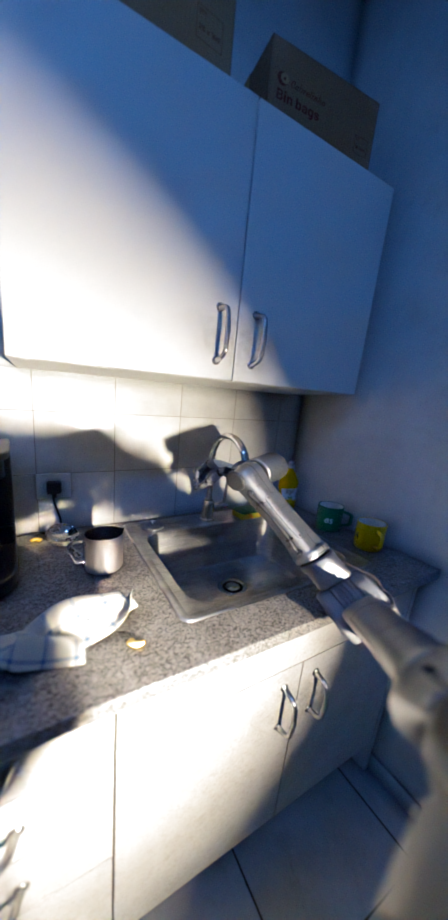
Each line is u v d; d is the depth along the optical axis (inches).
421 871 4.76
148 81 19.61
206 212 23.27
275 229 26.29
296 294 28.95
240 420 43.18
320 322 31.16
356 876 30.67
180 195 22.13
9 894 17.56
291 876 30.39
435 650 10.52
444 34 29.94
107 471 36.02
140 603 23.31
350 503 41.26
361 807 36.08
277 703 25.99
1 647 18.07
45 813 17.34
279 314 28.60
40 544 31.35
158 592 24.80
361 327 34.09
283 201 26.00
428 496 32.83
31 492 32.71
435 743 7.16
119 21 18.24
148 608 22.81
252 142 23.60
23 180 17.98
